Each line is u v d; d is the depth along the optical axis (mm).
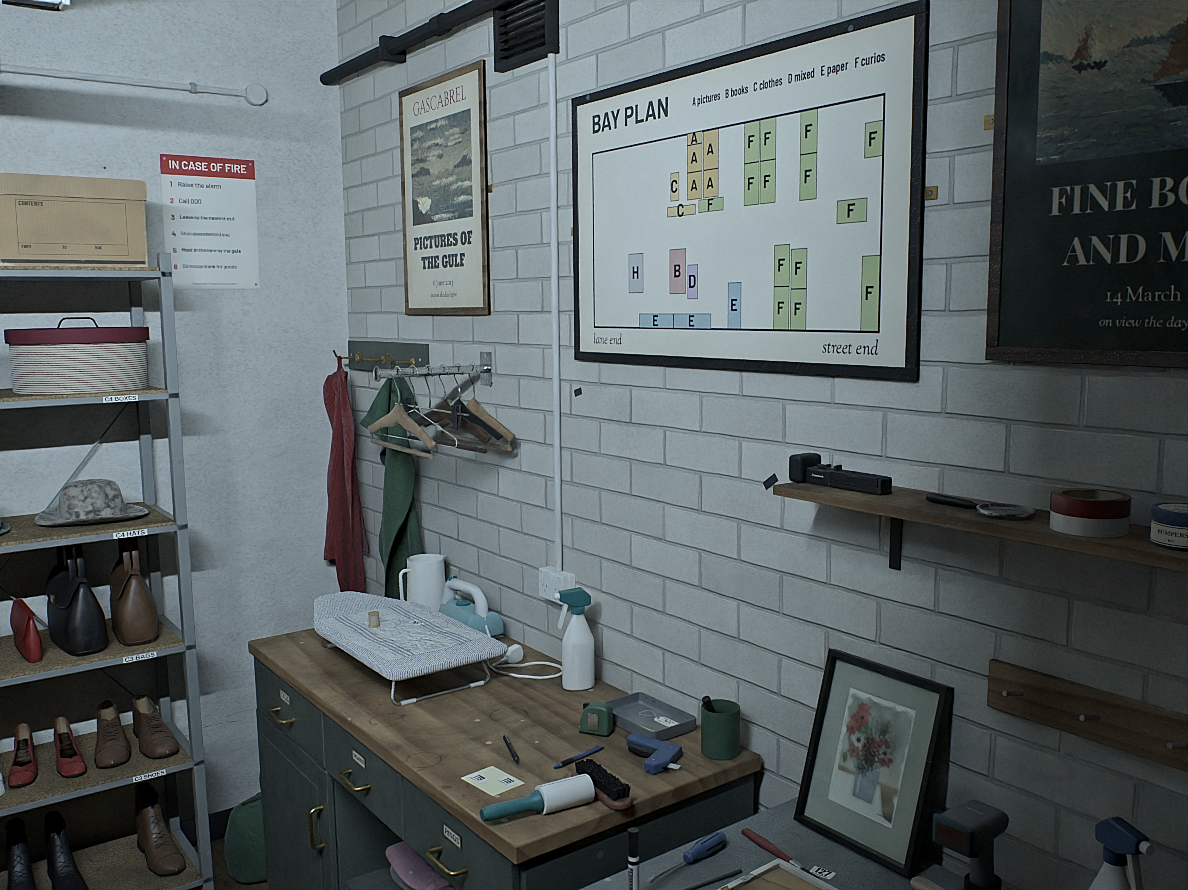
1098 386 1495
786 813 1960
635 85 2245
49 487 3100
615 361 2391
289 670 2621
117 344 2812
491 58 2726
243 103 3327
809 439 1954
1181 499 1414
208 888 3091
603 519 2507
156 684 3353
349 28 3410
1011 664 1643
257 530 3506
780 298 1966
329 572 3681
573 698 2421
